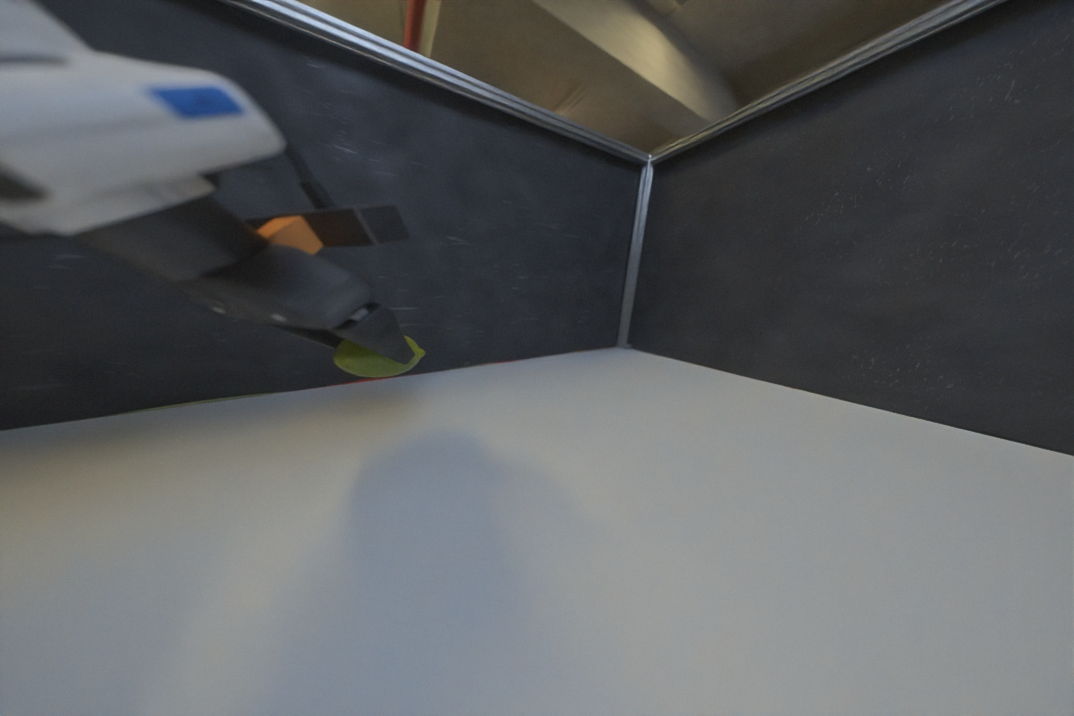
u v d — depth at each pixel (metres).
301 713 0.094
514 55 2.263
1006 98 0.258
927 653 0.112
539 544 0.159
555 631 0.118
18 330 0.263
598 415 0.326
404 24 2.011
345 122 0.332
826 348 0.396
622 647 0.113
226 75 0.276
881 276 0.341
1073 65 0.231
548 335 0.608
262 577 0.139
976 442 0.277
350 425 0.295
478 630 0.118
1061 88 0.237
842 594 0.134
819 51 2.189
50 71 0.059
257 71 0.287
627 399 0.377
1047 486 0.213
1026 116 0.251
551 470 0.225
